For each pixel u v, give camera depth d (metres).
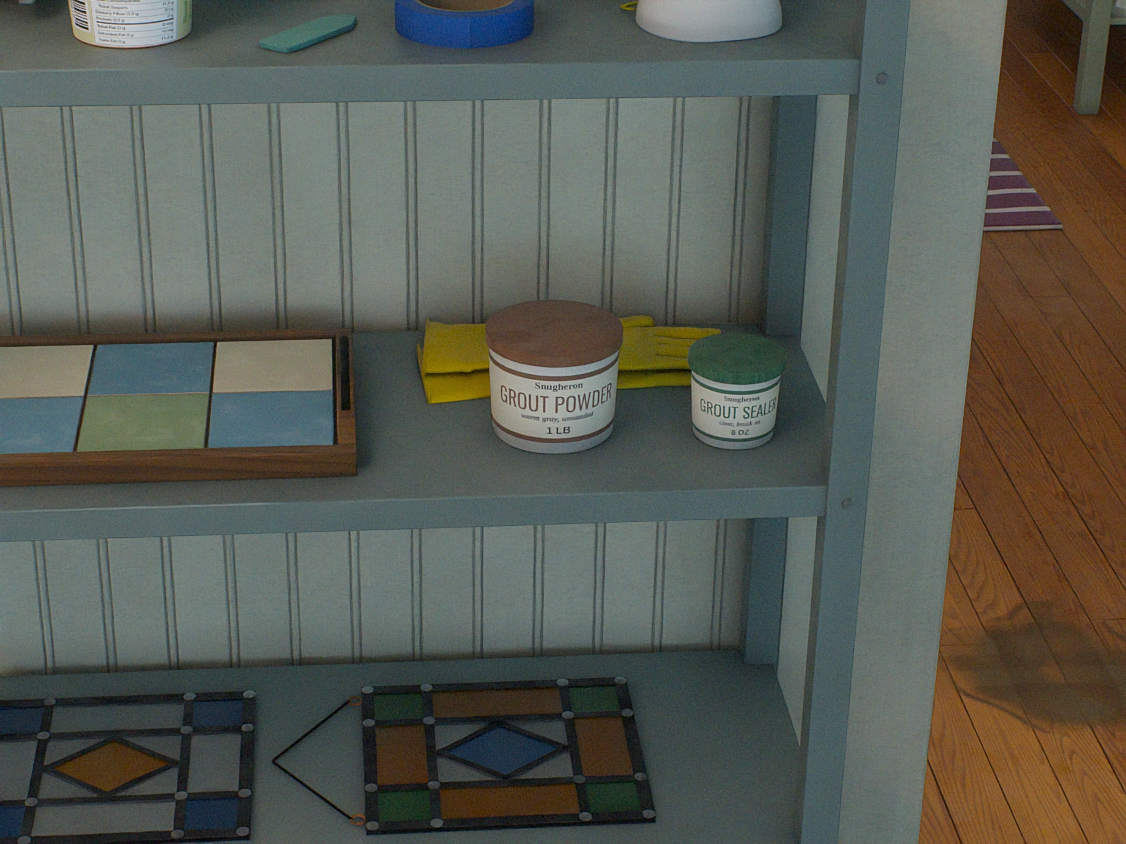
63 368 2.118
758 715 2.346
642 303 2.299
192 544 2.374
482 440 2.050
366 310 2.275
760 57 1.812
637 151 2.226
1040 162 5.310
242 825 2.158
